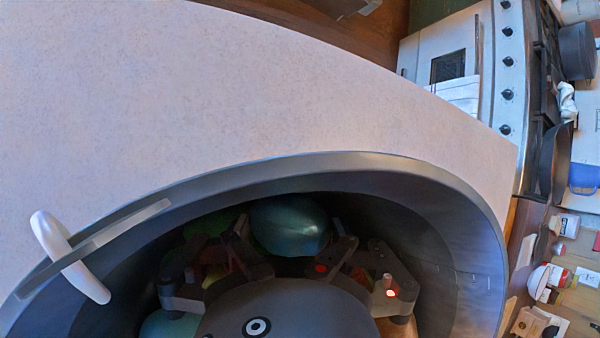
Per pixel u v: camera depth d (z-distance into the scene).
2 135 0.170
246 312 0.061
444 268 0.166
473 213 0.106
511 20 0.691
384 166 0.074
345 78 0.326
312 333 0.054
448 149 0.424
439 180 0.085
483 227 0.112
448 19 1.006
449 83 0.933
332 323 0.059
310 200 0.193
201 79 0.258
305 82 0.305
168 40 0.237
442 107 0.407
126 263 0.102
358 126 0.342
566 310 0.742
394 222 0.173
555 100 0.689
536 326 0.679
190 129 0.260
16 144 0.179
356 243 0.154
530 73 0.638
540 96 0.687
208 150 0.271
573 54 0.648
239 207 0.249
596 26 0.702
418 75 1.203
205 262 0.147
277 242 0.176
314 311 0.062
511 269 0.644
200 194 0.055
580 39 0.603
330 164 0.067
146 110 0.239
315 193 0.183
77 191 0.215
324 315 0.062
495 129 0.770
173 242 0.252
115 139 0.228
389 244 0.213
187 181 0.053
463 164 0.448
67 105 0.201
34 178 0.192
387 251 0.144
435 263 0.172
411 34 1.276
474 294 0.151
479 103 0.842
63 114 0.200
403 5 1.435
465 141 0.444
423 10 1.216
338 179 0.082
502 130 0.723
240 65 0.272
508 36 0.707
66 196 0.210
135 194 0.243
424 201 0.111
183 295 0.101
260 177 0.060
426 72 1.147
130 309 0.151
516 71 0.688
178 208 0.055
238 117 0.280
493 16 0.784
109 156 0.228
